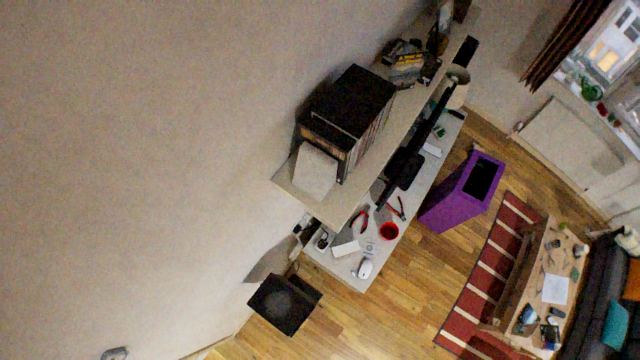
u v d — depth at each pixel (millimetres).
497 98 2131
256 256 1075
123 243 357
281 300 1017
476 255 1926
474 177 1717
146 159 324
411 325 1748
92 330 357
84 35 161
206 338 1135
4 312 164
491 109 2276
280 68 477
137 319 496
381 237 1454
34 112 152
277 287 1037
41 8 110
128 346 507
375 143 787
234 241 777
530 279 1442
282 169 757
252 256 1026
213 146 446
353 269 1442
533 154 2254
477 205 1357
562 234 1546
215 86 365
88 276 308
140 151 307
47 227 213
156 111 296
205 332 1060
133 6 187
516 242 1945
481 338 1668
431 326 1738
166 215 428
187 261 583
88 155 235
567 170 1976
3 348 161
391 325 1755
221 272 825
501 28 1592
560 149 1896
